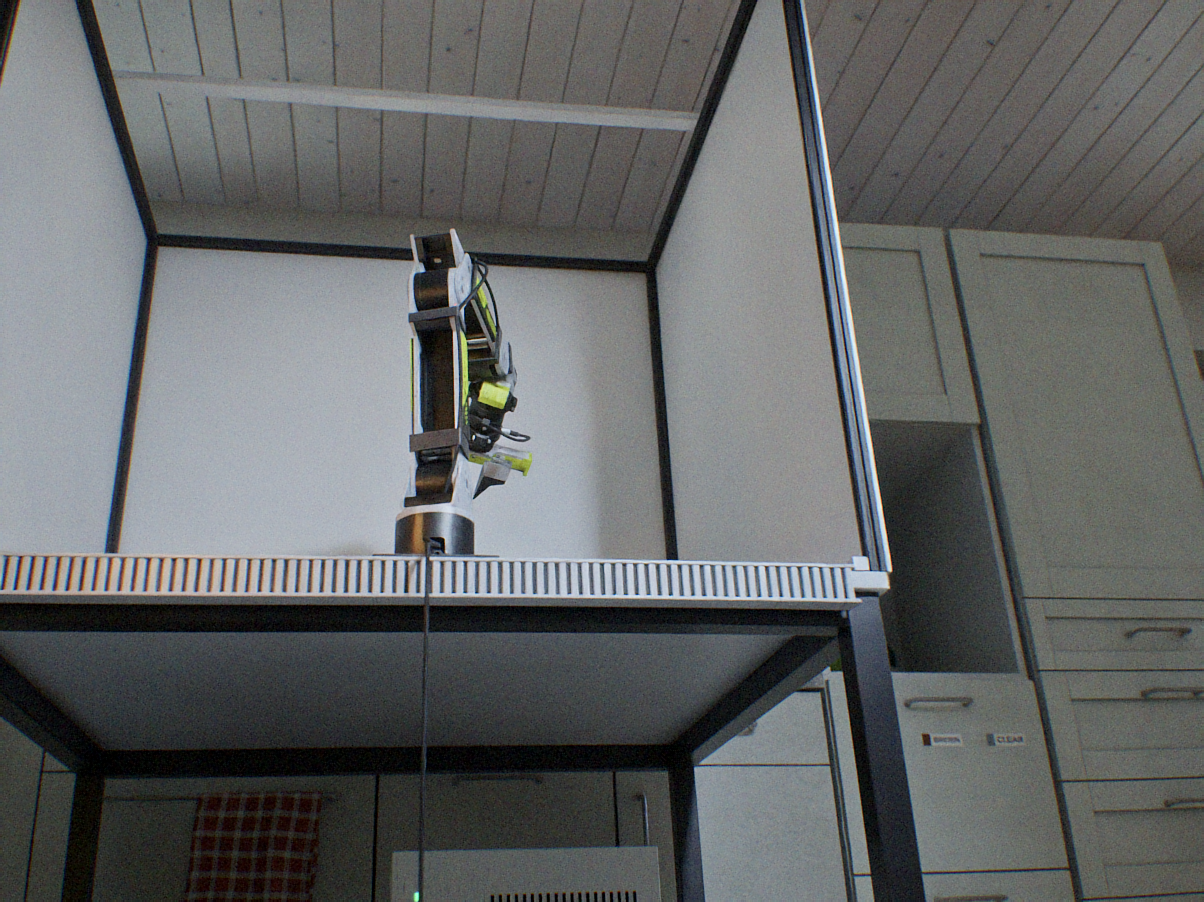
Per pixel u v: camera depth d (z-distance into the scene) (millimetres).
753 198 1922
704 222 2227
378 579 1239
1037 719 2486
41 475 1787
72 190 1910
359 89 2137
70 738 1801
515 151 3220
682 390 2356
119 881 2075
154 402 2352
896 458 2944
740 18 1972
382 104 2157
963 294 2929
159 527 2247
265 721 1864
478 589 1253
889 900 1217
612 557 2352
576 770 2138
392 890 1450
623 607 1307
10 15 1515
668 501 2405
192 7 2727
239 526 2270
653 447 2470
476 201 3415
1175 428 2865
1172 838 2429
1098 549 2691
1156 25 2874
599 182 3355
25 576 1189
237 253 2522
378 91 2142
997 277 2977
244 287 2490
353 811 2183
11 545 1655
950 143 3261
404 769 2075
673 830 2125
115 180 2195
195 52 2854
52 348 1825
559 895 1475
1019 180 3423
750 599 1289
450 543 1340
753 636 1518
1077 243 3054
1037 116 3172
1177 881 2383
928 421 2760
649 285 2617
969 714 2468
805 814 2308
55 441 1856
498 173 3303
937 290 2922
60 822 2100
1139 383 2905
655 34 2850
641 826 2250
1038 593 2611
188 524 2257
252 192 3347
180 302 2454
